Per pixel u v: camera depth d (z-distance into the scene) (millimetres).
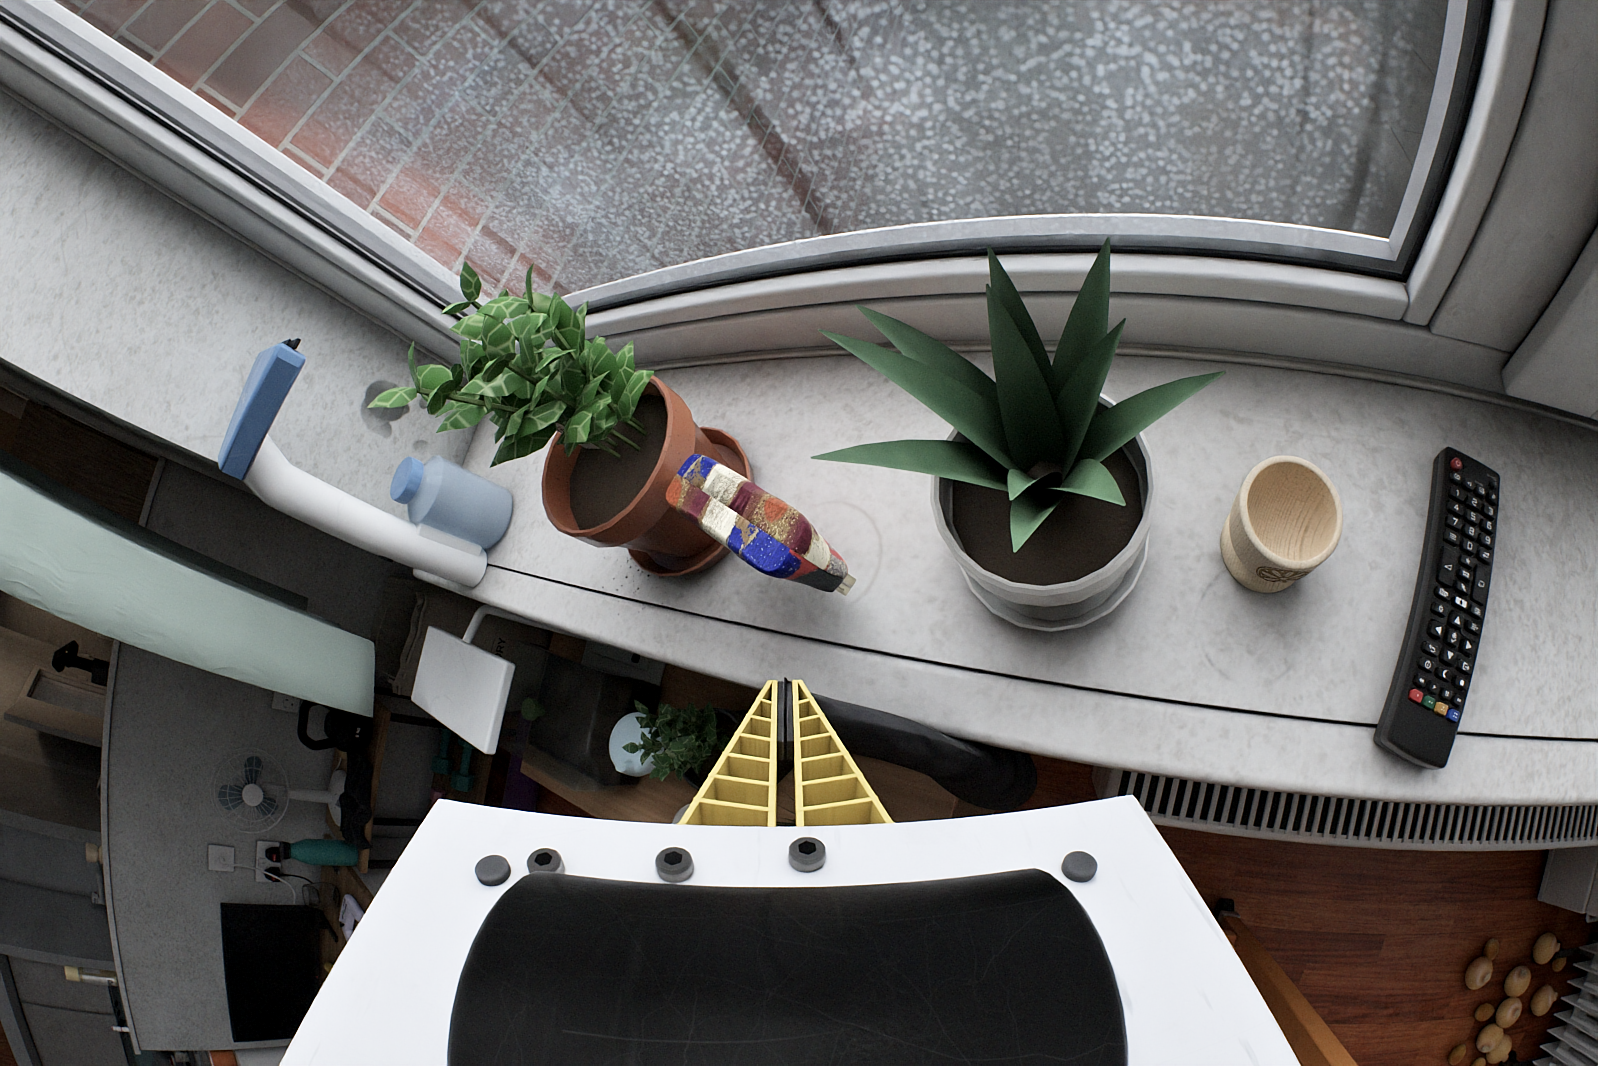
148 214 253
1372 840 308
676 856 82
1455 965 409
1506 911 373
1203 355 280
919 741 246
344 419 492
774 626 368
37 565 216
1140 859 78
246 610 425
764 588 380
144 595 321
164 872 812
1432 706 157
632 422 350
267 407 298
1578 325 80
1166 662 255
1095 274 196
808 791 137
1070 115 194
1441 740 151
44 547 225
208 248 321
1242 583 242
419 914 67
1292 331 234
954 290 320
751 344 435
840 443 386
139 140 194
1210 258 234
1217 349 276
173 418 329
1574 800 89
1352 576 213
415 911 67
